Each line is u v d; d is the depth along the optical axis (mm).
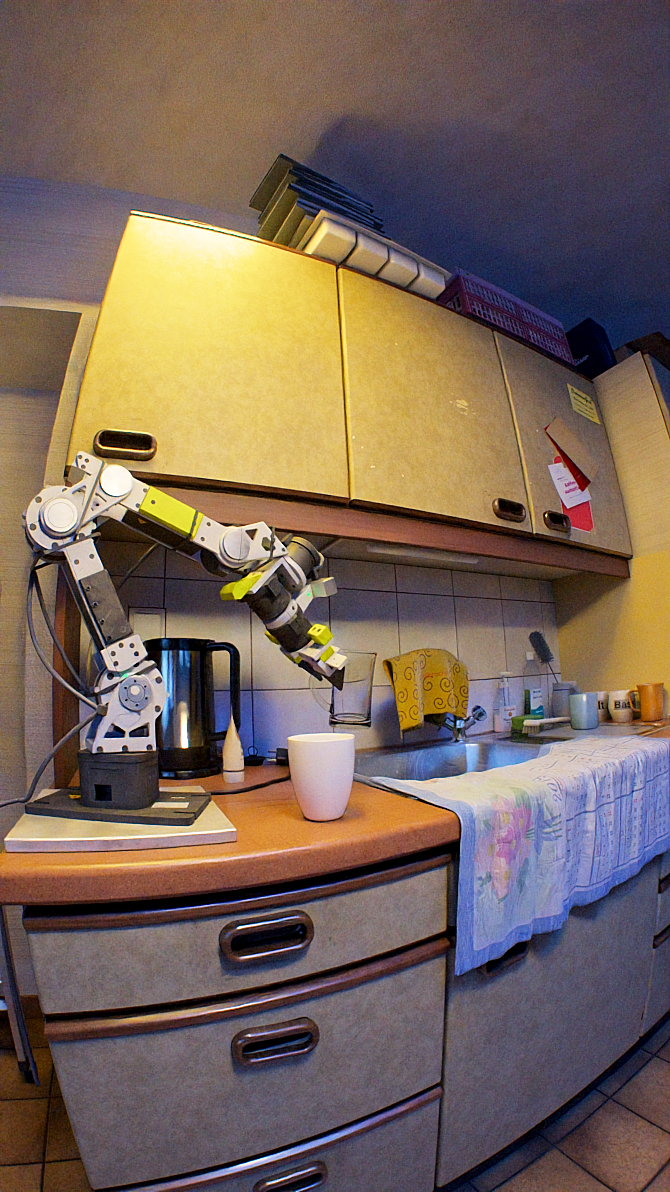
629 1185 401
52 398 1313
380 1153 401
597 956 630
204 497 742
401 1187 397
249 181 1154
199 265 788
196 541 599
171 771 773
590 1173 455
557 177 1084
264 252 864
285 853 431
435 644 1284
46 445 1287
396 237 1412
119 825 439
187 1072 347
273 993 409
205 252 800
